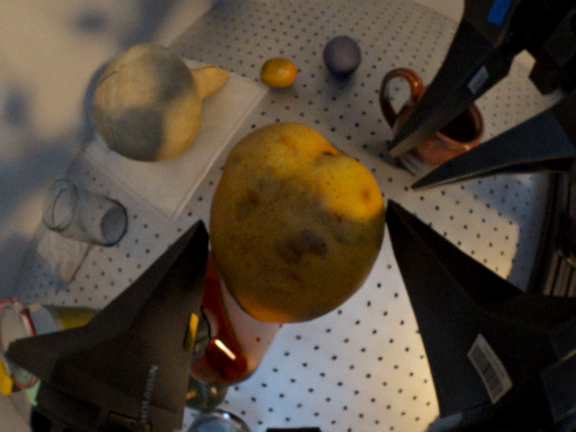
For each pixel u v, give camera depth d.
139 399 0.054
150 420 0.055
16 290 0.330
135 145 0.259
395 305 0.284
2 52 0.162
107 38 0.310
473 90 0.077
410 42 0.389
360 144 0.341
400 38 0.393
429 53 0.380
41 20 0.189
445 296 0.060
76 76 0.302
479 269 0.056
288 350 0.282
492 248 0.288
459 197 0.310
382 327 0.279
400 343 0.272
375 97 0.359
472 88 0.075
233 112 0.370
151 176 0.354
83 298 0.316
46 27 0.204
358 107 0.356
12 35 0.162
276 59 0.341
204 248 0.102
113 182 0.360
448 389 0.058
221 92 0.383
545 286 0.227
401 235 0.084
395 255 0.092
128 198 0.350
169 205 0.340
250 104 0.371
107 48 0.323
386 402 0.253
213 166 0.350
